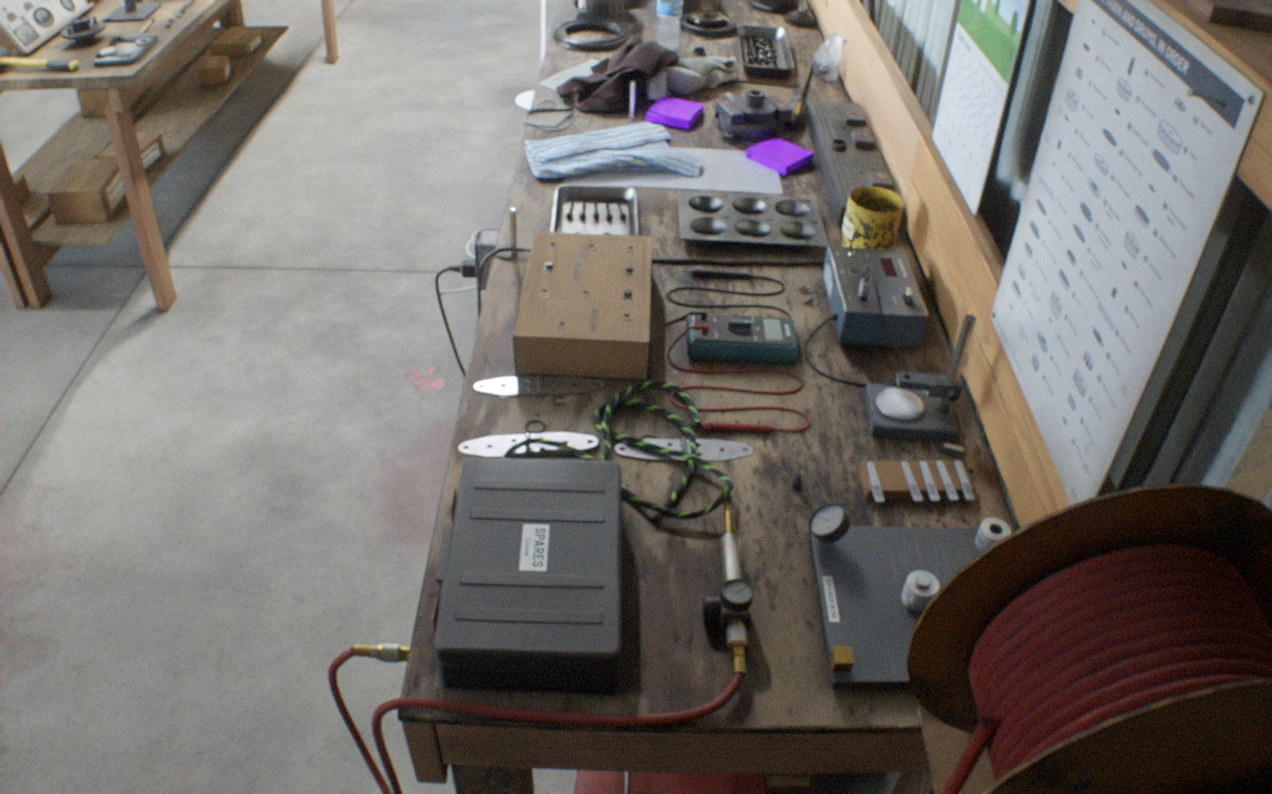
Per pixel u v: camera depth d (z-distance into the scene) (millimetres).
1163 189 935
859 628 1144
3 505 2403
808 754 1092
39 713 1948
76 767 1863
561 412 1438
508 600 1079
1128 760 531
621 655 1121
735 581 1156
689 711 1052
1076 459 1126
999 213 1783
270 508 2479
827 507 1242
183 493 2494
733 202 1895
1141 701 546
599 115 2236
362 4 5552
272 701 2043
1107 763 532
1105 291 1064
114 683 2031
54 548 2309
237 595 2255
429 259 3417
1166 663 560
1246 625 583
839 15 2530
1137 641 575
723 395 1489
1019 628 647
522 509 1185
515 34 5203
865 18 2346
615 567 1125
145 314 3091
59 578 2238
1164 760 534
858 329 1578
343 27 5232
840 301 1591
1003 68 1365
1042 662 614
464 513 1174
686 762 1098
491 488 1207
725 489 1292
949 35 1745
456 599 1075
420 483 2587
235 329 3053
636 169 2022
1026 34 1626
